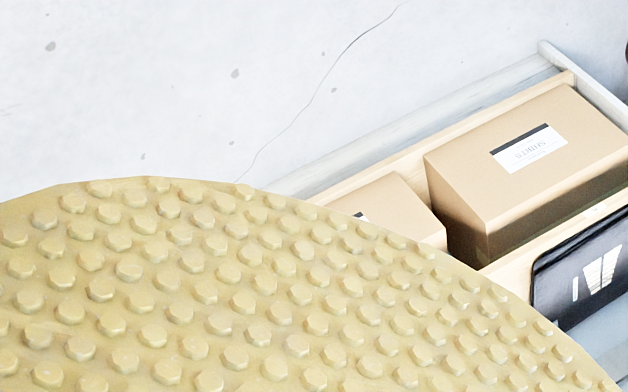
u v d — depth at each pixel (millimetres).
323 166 1724
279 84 1539
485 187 1630
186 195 94
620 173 1712
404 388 88
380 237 107
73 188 87
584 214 1542
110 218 85
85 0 1194
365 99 1689
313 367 84
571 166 1634
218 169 1610
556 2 1770
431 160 1688
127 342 75
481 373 95
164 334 77
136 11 1260
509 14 1724
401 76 1695
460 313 103
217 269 87
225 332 81
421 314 98
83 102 1327
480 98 1788
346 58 1581
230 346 80
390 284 100
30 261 75
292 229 98
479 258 1730
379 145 1739
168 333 78
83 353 71
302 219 102
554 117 1715
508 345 102
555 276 1544
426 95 1775
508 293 111
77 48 1247
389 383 88
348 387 83
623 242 1613
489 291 109
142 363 74
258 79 1503
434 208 1827
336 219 104
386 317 95
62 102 1303
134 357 73
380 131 1763
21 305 71
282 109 1589
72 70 1271
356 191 1664
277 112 1587
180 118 1469
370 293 97
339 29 1519
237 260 91
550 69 1820
